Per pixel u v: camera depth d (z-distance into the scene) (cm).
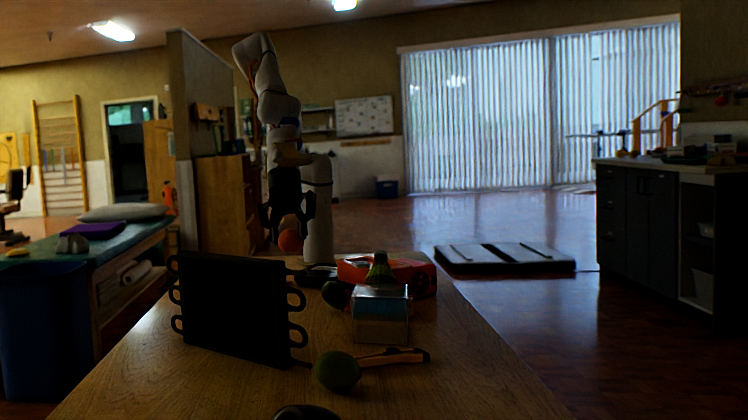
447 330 121.8
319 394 97.0
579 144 968.1
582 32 946.9
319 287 164.7
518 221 697.5
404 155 1049.7
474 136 1006.9
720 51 375.9
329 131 1075.7
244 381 104.8
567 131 970.9
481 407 87.9
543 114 977.5
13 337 297.5
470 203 885.2
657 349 298.0
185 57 574.6
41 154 1232.3
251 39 170.3
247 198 618.2
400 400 92.4
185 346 125.8
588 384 266.4
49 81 1208.7
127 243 381.2
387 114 1045.4
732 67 365.9
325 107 1072.8
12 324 296.6
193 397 100.0
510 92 985.7
